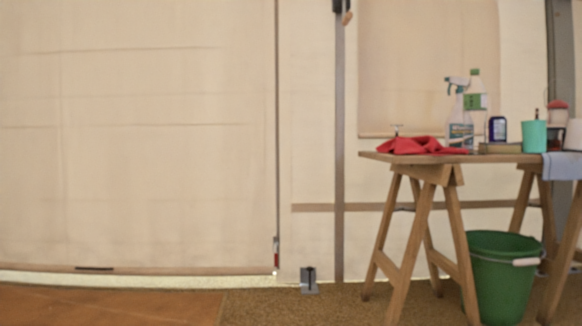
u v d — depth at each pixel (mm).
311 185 1402
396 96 1376
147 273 1338
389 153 1027
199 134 1368
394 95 1376
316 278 1427
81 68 1338
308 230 1413
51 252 1375
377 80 1368
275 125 1375
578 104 1430
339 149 1383
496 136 1068
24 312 1096
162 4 1334
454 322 1074
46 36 1322
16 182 1353
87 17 1327
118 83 1348
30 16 1314
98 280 1416
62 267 1330
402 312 1160
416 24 1365
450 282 1392
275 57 1359
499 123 1061
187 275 1346
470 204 1431
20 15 1312
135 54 1343
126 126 1358
